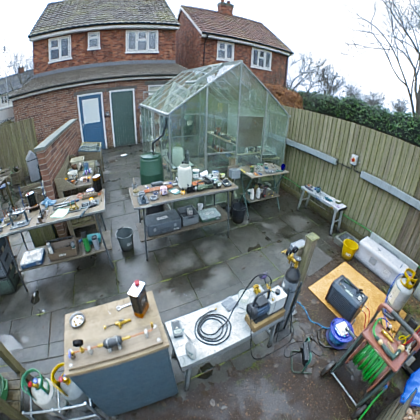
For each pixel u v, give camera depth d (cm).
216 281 270.9
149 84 774.0
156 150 459.8
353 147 326.6
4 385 98.6
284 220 400.0
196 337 153.0
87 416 115.4
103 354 99.3
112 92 720.8
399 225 271.0
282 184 517.3
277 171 388.0
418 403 82.4
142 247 317.7
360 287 257.9
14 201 419.5
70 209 221.9
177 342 149.0
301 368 176.3
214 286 263.8
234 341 152.1
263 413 144.2
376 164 293.1
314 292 254.9
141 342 109.0
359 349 146.5
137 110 798.4
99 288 244.9
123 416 133.7
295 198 481.7
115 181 522.1
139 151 756.3
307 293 255.5
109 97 723.6
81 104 682.1
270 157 446.7
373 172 301.1
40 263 222.9
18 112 563.4
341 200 371.2
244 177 423.8
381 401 133.5
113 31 834.1
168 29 949.5
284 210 432.4
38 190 266.2
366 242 295.8
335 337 184.3
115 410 122.8
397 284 204.1
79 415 124.2
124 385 112.2
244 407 149.1
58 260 234.2
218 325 163.6
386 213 290.2
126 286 253.1
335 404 142.8
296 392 157.4
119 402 119.5
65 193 329.6
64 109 656.5
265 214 415.2
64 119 671.7
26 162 502.3
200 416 142.1
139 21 849.4
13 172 438.3
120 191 474.3
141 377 115.8
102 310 124.9
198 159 683.3
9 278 203.3
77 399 114.2
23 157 514.9
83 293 234.7
